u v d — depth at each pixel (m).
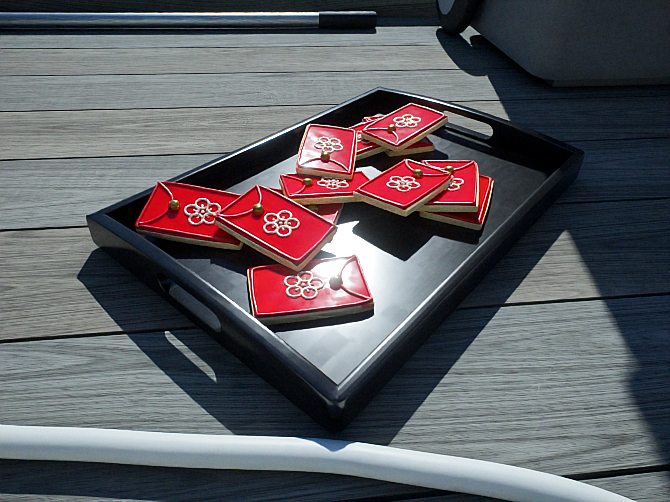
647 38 0.754
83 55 0.887
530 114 0.729
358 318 0.377
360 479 0.293
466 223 0.472
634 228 0.505
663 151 0.644
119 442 0.289
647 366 0.366
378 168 0.562
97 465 0.296
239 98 0.750
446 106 0.635
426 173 0.504
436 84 0.818
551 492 0.273
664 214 0.527
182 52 0.916
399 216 0.487
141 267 0.401
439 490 0.292
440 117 0.590
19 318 0.387
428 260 0.435
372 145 0.576
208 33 1.017
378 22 1.121
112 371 0.350
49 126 0.657
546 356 0.370
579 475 0.302
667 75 0.808
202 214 0.449
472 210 0.465
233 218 0.434
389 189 0.473
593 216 0.520
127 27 1.014
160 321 0.388
